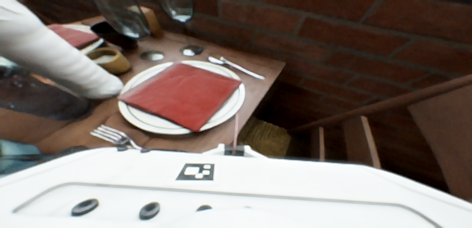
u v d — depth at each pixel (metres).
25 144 0.195
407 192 0.061
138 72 0.343
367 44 0.321
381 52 0.324
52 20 0.894
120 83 0.293
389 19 0.268
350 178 0.071
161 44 0.427
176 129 0.232
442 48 0.277
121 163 0.068
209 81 0.299
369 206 0.053
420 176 0.822
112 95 0.284
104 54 0.327
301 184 0.062
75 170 0.059
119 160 0.071
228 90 0.284
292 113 0.747
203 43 0.445
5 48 0.156
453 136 0.166
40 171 0.056
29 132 0.236
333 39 0.340
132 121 0.235
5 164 0.162
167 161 0.074
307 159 0.932
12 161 0.168
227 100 0.284
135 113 0.248
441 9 0.232
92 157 0.072
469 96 0.167
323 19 0.312
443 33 0.257
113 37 0.335
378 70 0.365
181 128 0.234
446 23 0.244
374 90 0.423
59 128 0.244
